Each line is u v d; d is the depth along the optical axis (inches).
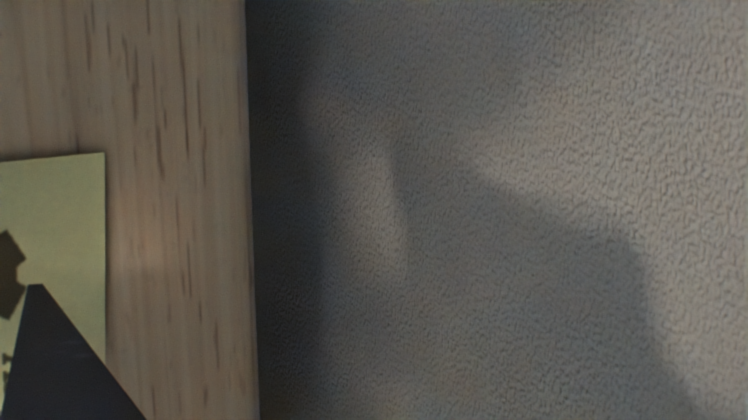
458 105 9.98
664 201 8.13
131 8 10.90
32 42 10.70
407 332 11.25
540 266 9.40
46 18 10.68
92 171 11.12
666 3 7.82
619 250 8.60
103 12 10.83
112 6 10.84
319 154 12.14
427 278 10.81
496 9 9.35
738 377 7.80
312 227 12.52
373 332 11.79
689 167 7.89
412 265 10.99
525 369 9.78
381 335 11.67
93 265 11.36
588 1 8.45
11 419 5.63
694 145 7.82
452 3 9.82
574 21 8.61
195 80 11.27
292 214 12.86
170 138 11.35
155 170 11.39
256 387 12.40
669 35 7.85
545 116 9.06
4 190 10.90
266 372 14.08
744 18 7.29
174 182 11.48
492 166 9.72
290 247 13.03
